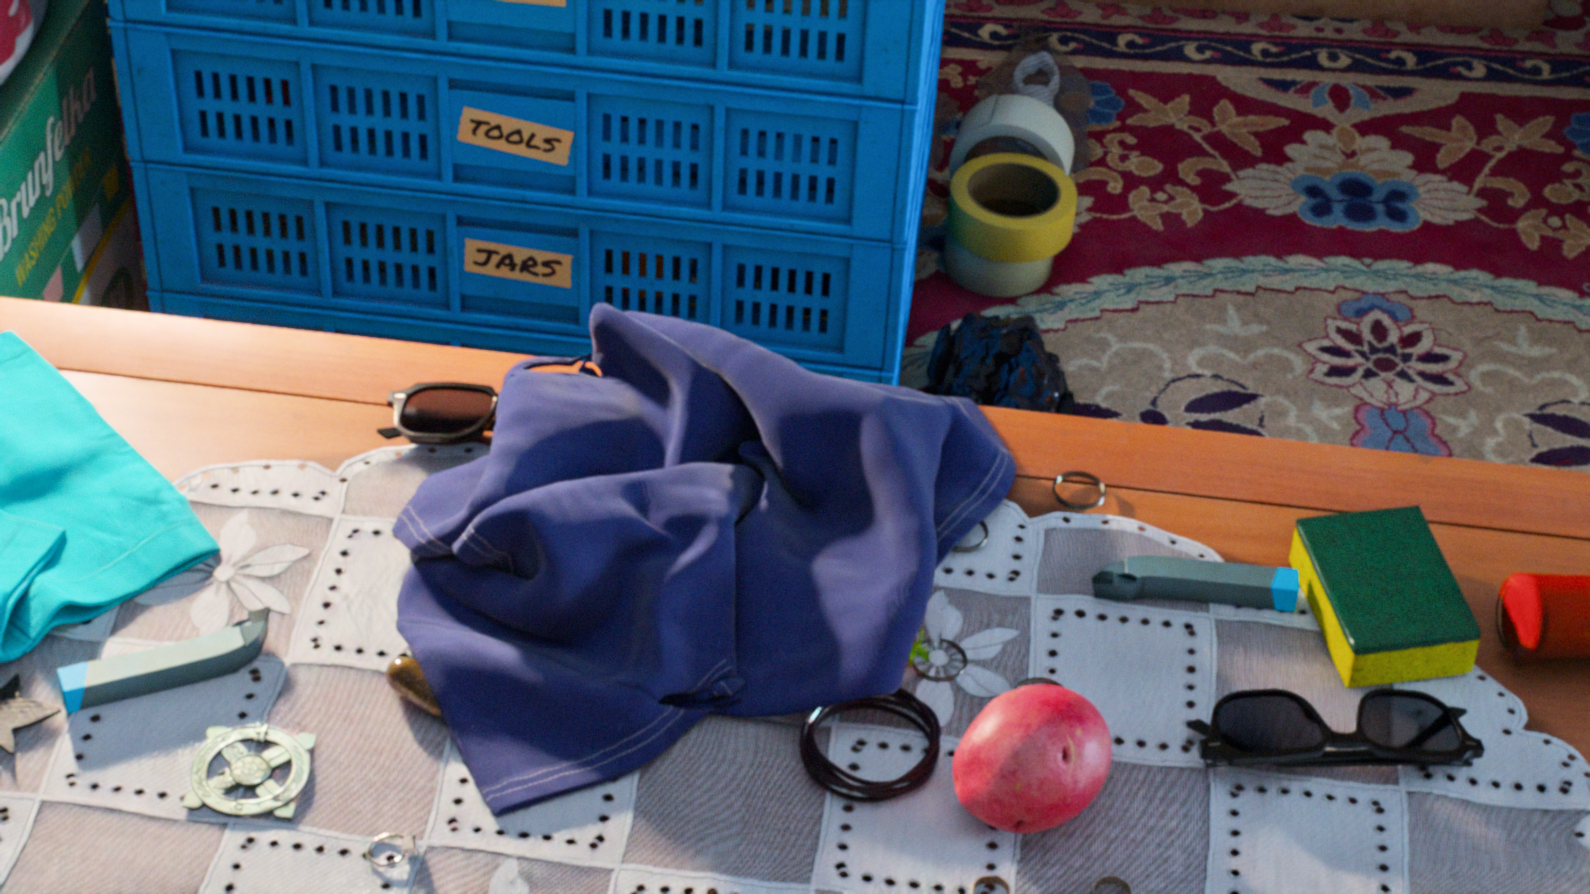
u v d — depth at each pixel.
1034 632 1.477
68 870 1.334
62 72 2.126
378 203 2.154
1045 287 2.514
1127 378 2.425
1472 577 1.527
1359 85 2.777
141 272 2.374
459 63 2.058
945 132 2.686
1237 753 1.388
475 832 1.362
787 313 2.247
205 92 2.110
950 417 1.554
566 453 1.494
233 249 2.213
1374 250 2.577
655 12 2.017
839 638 1.419
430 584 1.468
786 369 1.514
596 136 2.094
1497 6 2.849
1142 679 1.455
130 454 1.546
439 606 1.461
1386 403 2.415
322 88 2.095
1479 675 1.472
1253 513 1.558
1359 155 2.688
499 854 1.353
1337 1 2.854
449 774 1.385
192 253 2.207
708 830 1.367
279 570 1.485
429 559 1.475
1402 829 1.384
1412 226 2.607
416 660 1.441
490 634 1.445
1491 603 1.512
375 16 2.048
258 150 2.141
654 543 1.443
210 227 2.197
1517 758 1.423
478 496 1.451
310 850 1.346
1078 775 1.340
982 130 2.527
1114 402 2.400
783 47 2.076
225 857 1.339
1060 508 1.554
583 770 1.382
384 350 1.628
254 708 1.412
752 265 2.158
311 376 1.608
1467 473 1.590
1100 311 2.492
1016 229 2.436
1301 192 2.639
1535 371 2.456
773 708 1.413
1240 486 1.573
